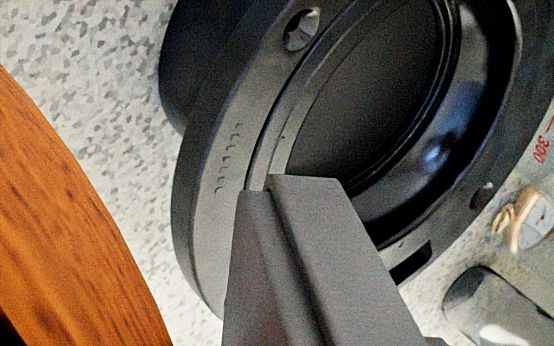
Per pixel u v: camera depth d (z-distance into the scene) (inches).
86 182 2.96
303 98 13.33
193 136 12.95
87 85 14.98
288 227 2.98
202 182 13.05
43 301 2.31
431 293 25.18
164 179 17.06
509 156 17.70
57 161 2.75
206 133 12.78
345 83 15.62
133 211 17.00
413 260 17.90
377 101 16.37
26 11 13.66
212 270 14.13
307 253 2.78
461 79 16.83
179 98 15.48
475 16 16.01
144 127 16.15
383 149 17.08
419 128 17.19
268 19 12.44
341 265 2.74
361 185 17.00
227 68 12.62
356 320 2.45
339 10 12.96
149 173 16.77
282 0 12.43
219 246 13.95
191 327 19.71
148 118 16.10
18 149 2.54
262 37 12.42
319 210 3.09
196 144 12.92
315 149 16.01
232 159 13.18
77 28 14.33
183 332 19.63
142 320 2.74
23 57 14.02
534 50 16.29
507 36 15.99
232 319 3.35
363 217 16.81
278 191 3.20
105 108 15.44
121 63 15.17
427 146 17.18
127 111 15.75
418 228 16.93
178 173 13.26
